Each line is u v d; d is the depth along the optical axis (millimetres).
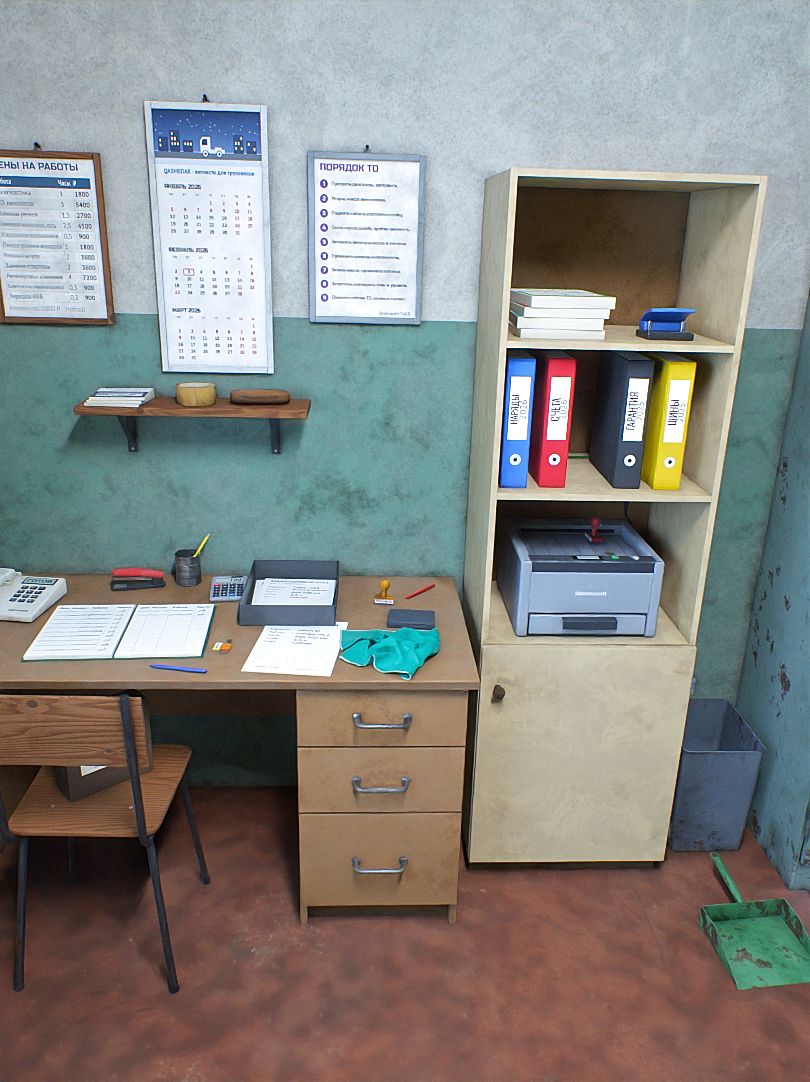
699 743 2811
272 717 2771
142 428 2435
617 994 2111
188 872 2468
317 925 2294
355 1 2103
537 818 2404
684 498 2121
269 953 2201
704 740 2808
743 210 1961
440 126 2205
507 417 2078
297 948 2218
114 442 2445
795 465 2450
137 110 2162
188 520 2533
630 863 2533
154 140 2174
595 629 2237
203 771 2828
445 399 2446
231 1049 1941
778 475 2550
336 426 2458
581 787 2375
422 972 2157
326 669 2049
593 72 2179
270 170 2223
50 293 2290
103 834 1937
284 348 2377
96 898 2363
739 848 2622
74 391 2391
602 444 2273
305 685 2001
